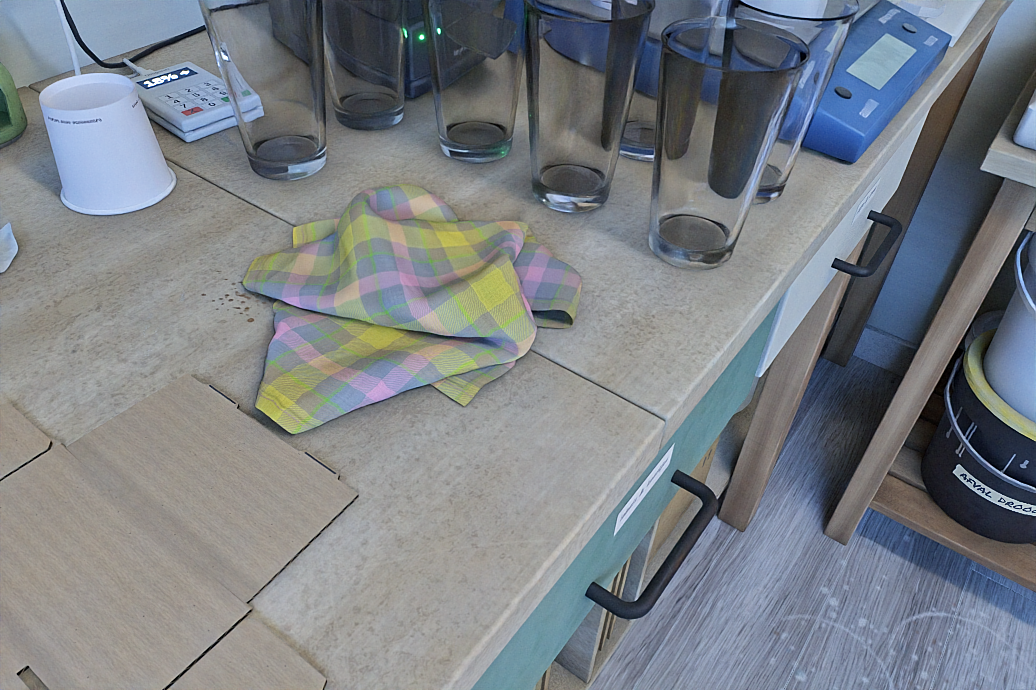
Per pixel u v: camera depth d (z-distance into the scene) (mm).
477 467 404
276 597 345
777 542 1439
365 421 425
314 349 452
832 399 1723
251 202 586
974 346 1253
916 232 1607
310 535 366
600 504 393
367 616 340
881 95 691
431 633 336
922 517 1320
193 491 382
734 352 510
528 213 587
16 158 620
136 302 492
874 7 822
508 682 411
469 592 351
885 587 1376
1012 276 1537
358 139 663
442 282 482
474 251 510
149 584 344
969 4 962
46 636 324
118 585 343
